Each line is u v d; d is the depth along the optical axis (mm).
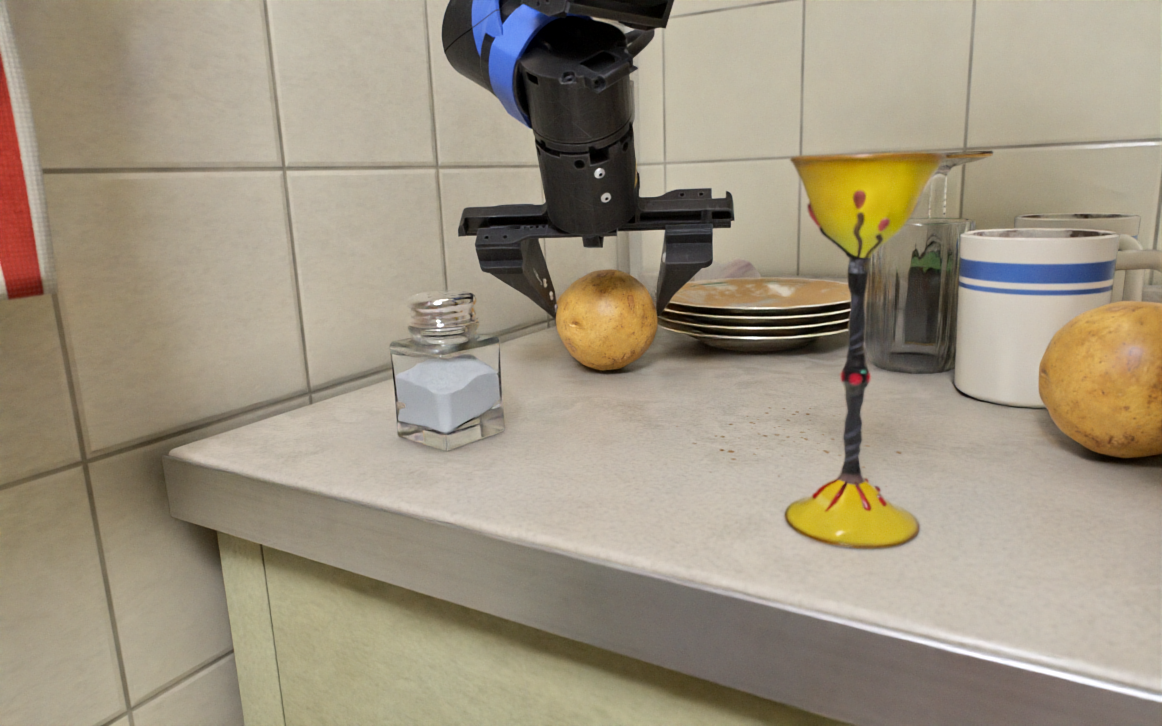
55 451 409
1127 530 299
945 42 719
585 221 470
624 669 331
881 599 258
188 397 470
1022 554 283
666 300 536
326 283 552
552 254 794
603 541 307
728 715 309
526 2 396
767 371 559
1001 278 443
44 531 408
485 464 396
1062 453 380
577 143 429
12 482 393
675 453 401
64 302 407
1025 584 263
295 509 385
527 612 320
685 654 285
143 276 441
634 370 577
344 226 562
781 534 307
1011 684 228
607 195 456
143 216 439
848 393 303
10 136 299
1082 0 662
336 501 368
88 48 408
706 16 826
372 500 360
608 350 544
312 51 526
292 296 528
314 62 528
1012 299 441
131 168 431
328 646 434
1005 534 299
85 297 416
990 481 350
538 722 363
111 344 429
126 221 431
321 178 541
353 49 556
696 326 610
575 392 523
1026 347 442
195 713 491
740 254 859
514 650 362
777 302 665
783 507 331
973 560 281
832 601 258
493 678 372
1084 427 354
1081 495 331
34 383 398
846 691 255
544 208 500
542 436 436
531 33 412
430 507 346
